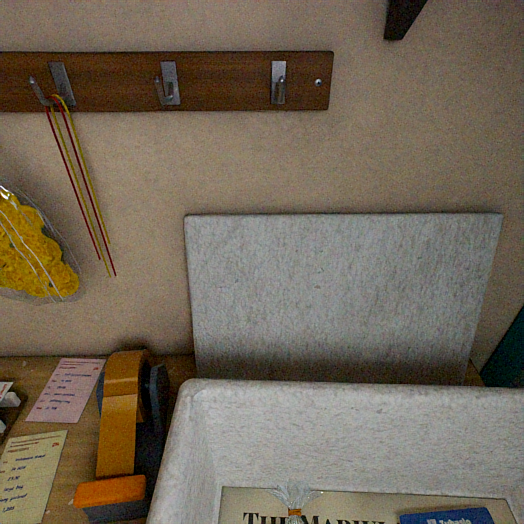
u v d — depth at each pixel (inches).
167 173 18.78
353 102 16.69
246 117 17.06
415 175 19.00
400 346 22.61
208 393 14.63
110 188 19.27
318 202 19.95
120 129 17.34
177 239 21.39
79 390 25.43
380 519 18.21
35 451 22.08
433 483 18.82
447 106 16.84
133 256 22.13
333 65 15.72
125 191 19.39
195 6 14.36
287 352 22.67
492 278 23.62
